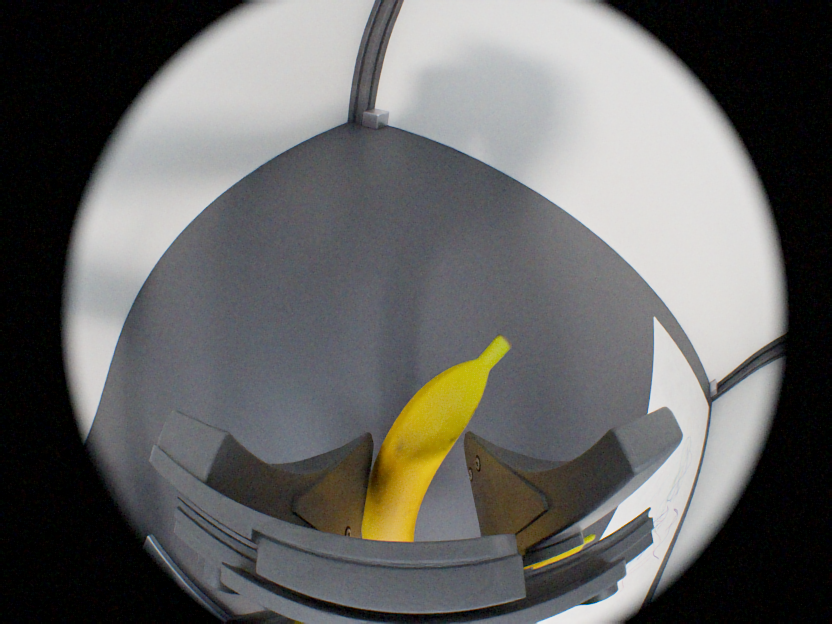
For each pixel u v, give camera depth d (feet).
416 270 0.901
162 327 0.592
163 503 0.229
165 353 0.559
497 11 0.357
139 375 0.458
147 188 0.363
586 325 0.947
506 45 0.630
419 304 0.842
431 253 0.948
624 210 1.061
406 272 0.889
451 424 0.393
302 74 0.752
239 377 0.621
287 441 0.580
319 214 0.948
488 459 0.294
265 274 0.786
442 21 0.572
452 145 1.384
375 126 1.369
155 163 0.321
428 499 0.581
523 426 0.718
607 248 1.266
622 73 0.338
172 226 0.701
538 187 1.313
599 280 1.101
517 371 0.798
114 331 0.388
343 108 1.270
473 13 0.435
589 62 0.435
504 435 0.697
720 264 0.611
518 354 0.827
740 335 0.547
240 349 0.658
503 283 0.949
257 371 0.644
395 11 0.493
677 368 0.993
